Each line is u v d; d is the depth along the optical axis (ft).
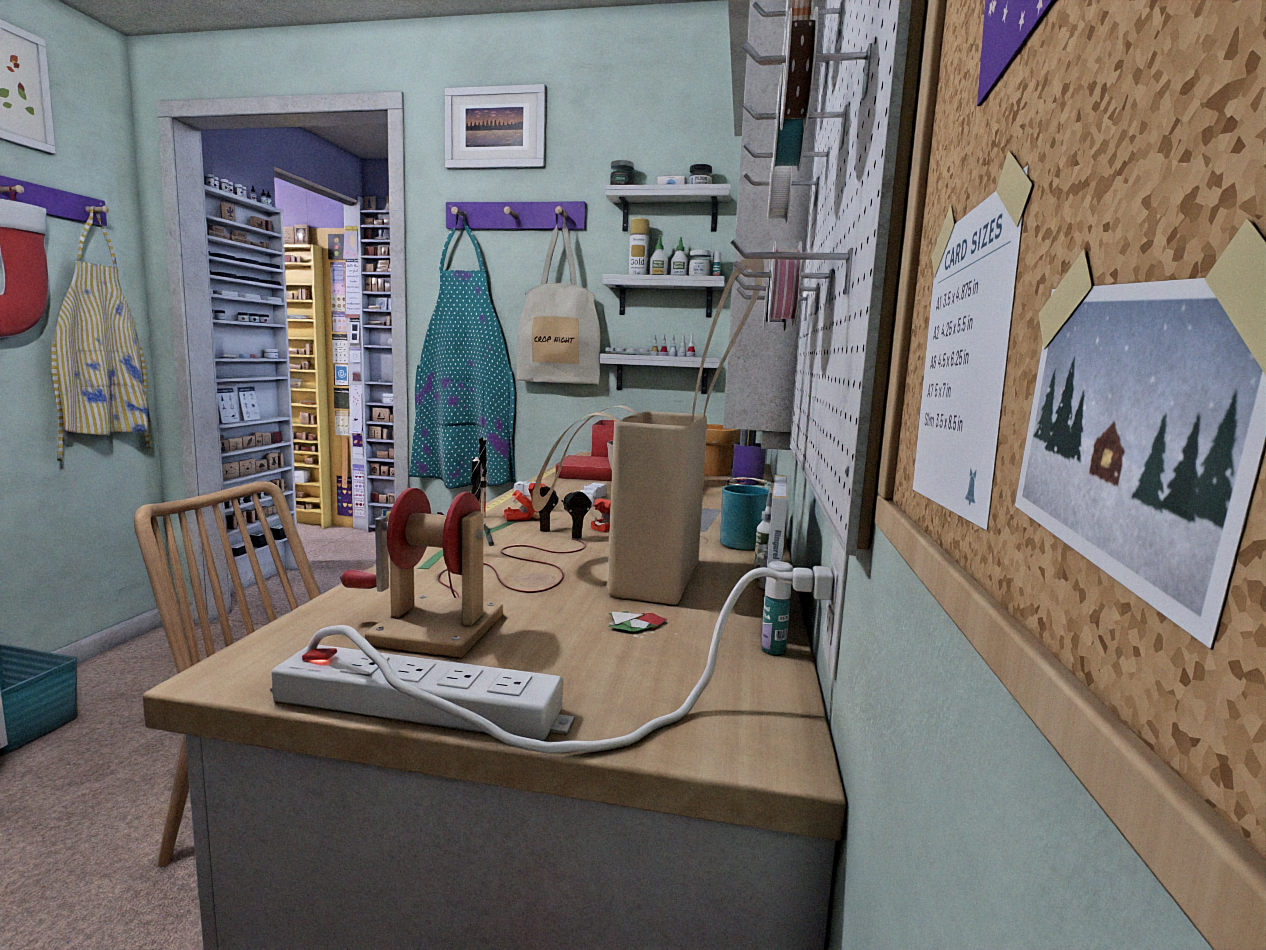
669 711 1.913
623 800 1.657
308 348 13.659
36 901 4.601
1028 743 0.671
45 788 5.755
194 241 8.569
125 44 8.055
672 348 7.231
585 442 7.793
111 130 7.960
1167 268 0.447
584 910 1.789
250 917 2.018
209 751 1.944
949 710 0.911
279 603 10.065
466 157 7.480
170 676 7.760
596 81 7.127
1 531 7.062
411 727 1.781
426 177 7.644
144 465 8.729
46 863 4.937
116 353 8.112
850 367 1.643
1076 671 0.528
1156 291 0.455
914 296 1.130
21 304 6.877
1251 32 0.382
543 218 7.412
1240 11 0.392
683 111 7.012
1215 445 0.388
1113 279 0.513
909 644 1.133
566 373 7.479
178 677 1.994
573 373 7.449
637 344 7.495
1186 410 0.416
